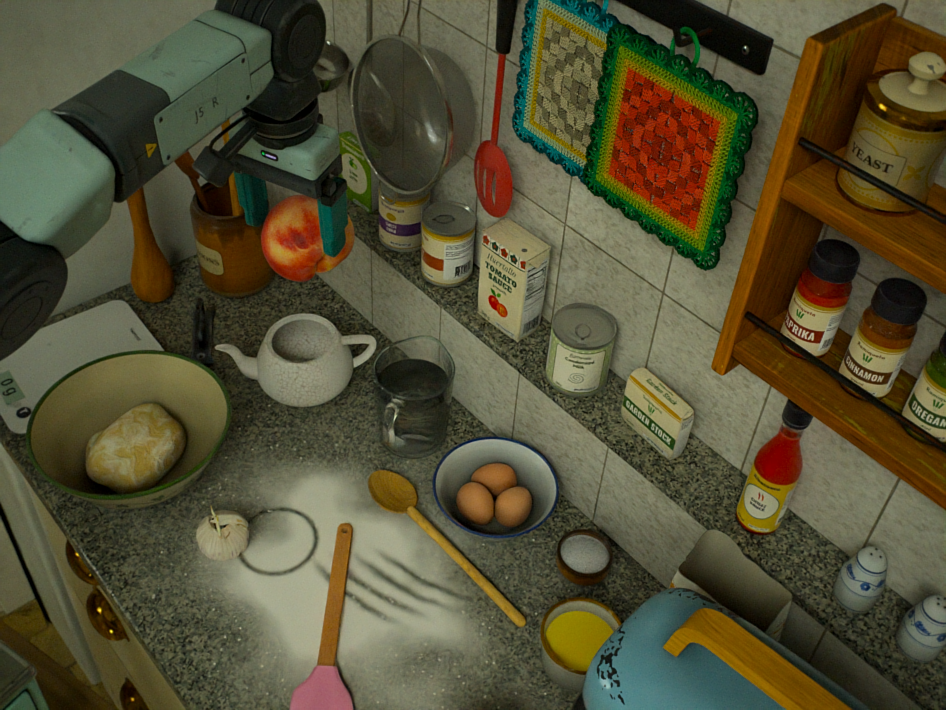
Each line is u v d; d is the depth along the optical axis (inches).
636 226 42.62
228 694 42.34
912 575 39.17
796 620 41.11
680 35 33.92
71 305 58.93
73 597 66.57
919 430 31.45
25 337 29.15
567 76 39.85
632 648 30.59
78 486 47.80
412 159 53.44
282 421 53.16
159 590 45.62
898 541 38.98
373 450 52.13
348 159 54.60
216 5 33.50
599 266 45.55
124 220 58.19
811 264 33.34
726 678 29.65
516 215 48.63
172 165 58.34
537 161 45.73
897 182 29.23
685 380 44.40
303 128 36.26
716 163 35.61
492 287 48.44
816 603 39.68
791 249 34.52
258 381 53.49
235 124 35.16
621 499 46.97
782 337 34.11
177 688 42.44
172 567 46.51
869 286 35.03
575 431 47.48
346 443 52.36
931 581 38.57
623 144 38.61
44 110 28.05
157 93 29.63
